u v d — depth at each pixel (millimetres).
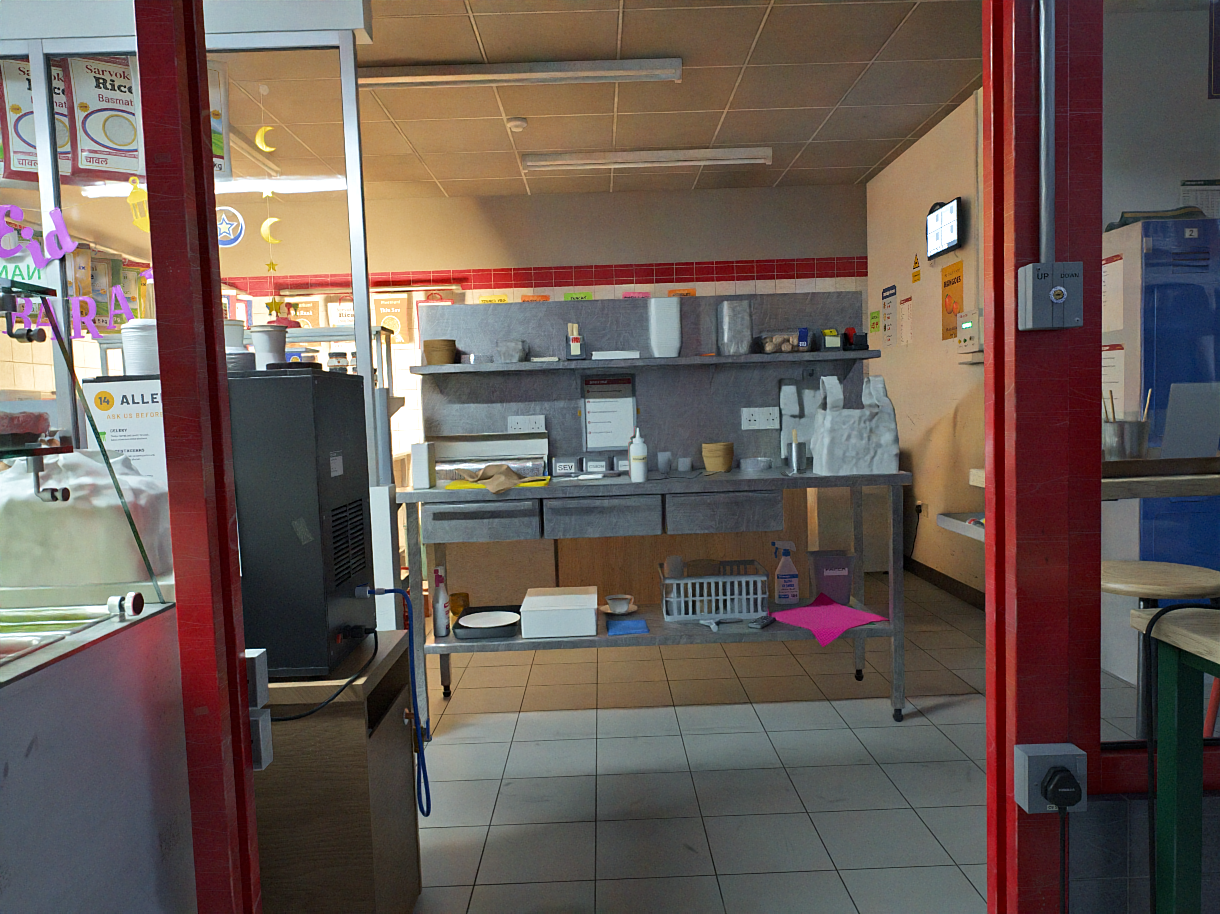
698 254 6284
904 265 5558
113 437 1620
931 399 5187
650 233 6269
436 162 5358
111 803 1177
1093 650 1277
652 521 2977
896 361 5771
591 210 6251
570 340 3340
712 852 2208
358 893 1672
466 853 2246
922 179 5204
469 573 4504
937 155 4966
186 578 1230
